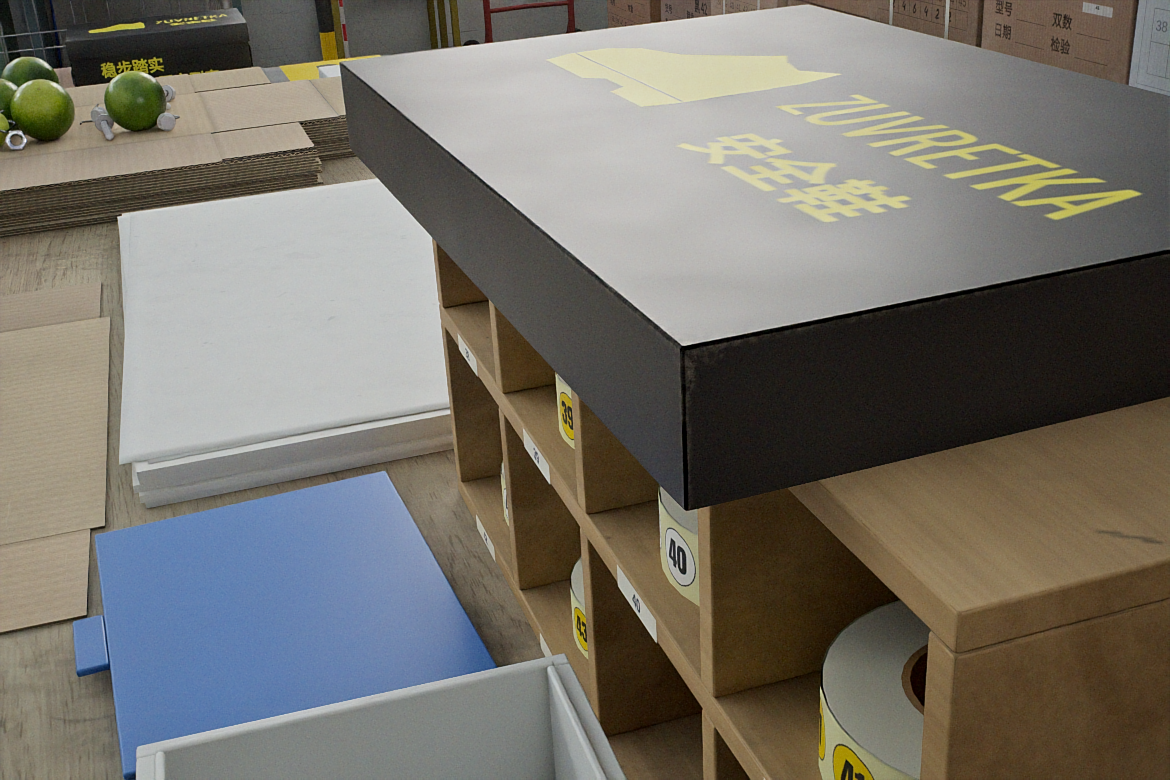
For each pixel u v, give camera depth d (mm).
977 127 384
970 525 253
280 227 1050
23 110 1253
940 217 311
